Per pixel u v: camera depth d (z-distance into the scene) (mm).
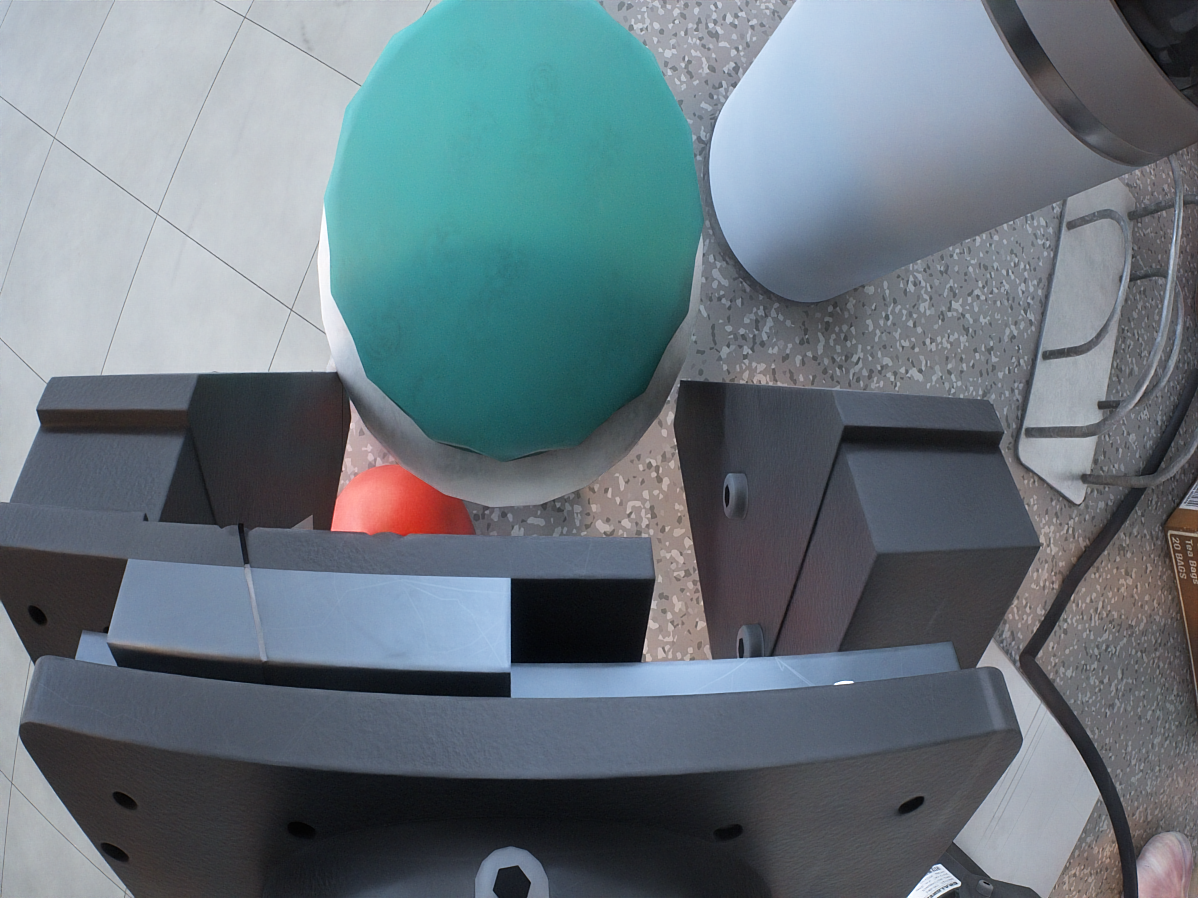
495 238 132
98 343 1074
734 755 62
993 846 333
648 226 137
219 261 1116
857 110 180
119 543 64
